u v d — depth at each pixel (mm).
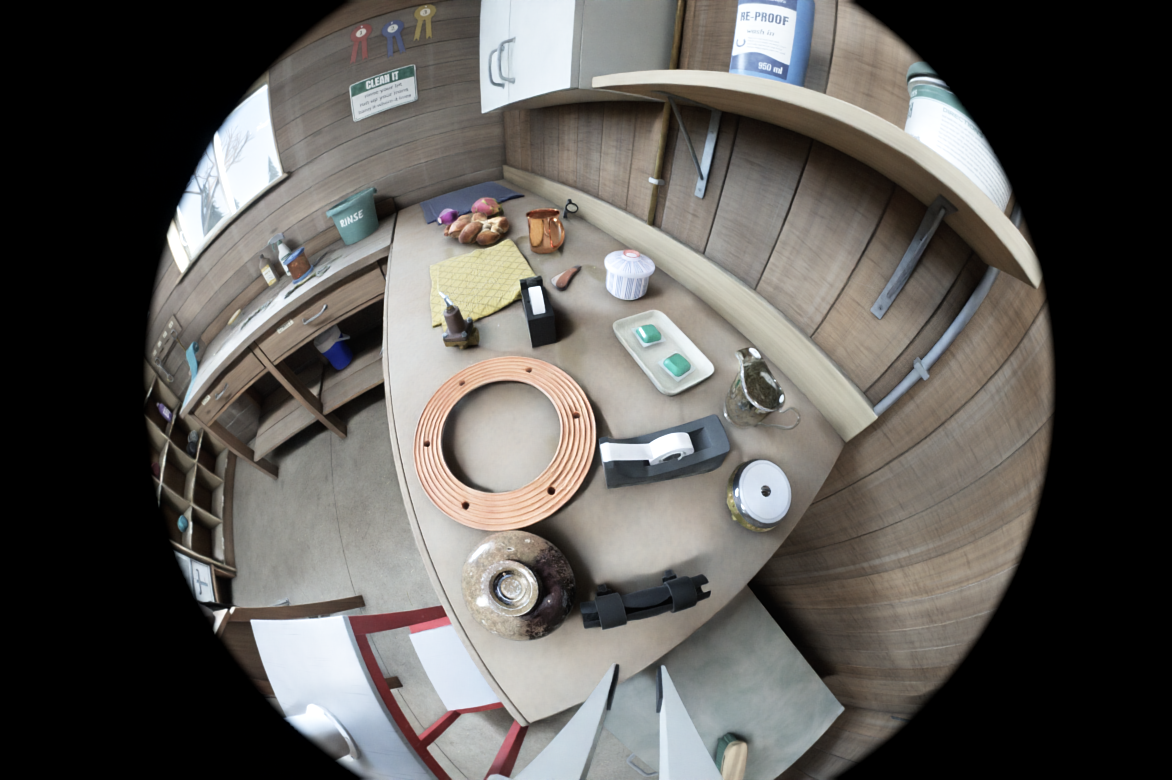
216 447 621
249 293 590
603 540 283
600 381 418
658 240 593
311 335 740
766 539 280
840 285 305
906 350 234
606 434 365
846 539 406
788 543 595
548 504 286
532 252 656
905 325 224
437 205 956
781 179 301
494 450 340
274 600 427
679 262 573
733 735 226
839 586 428
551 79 299
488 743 383
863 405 317
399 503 1033
